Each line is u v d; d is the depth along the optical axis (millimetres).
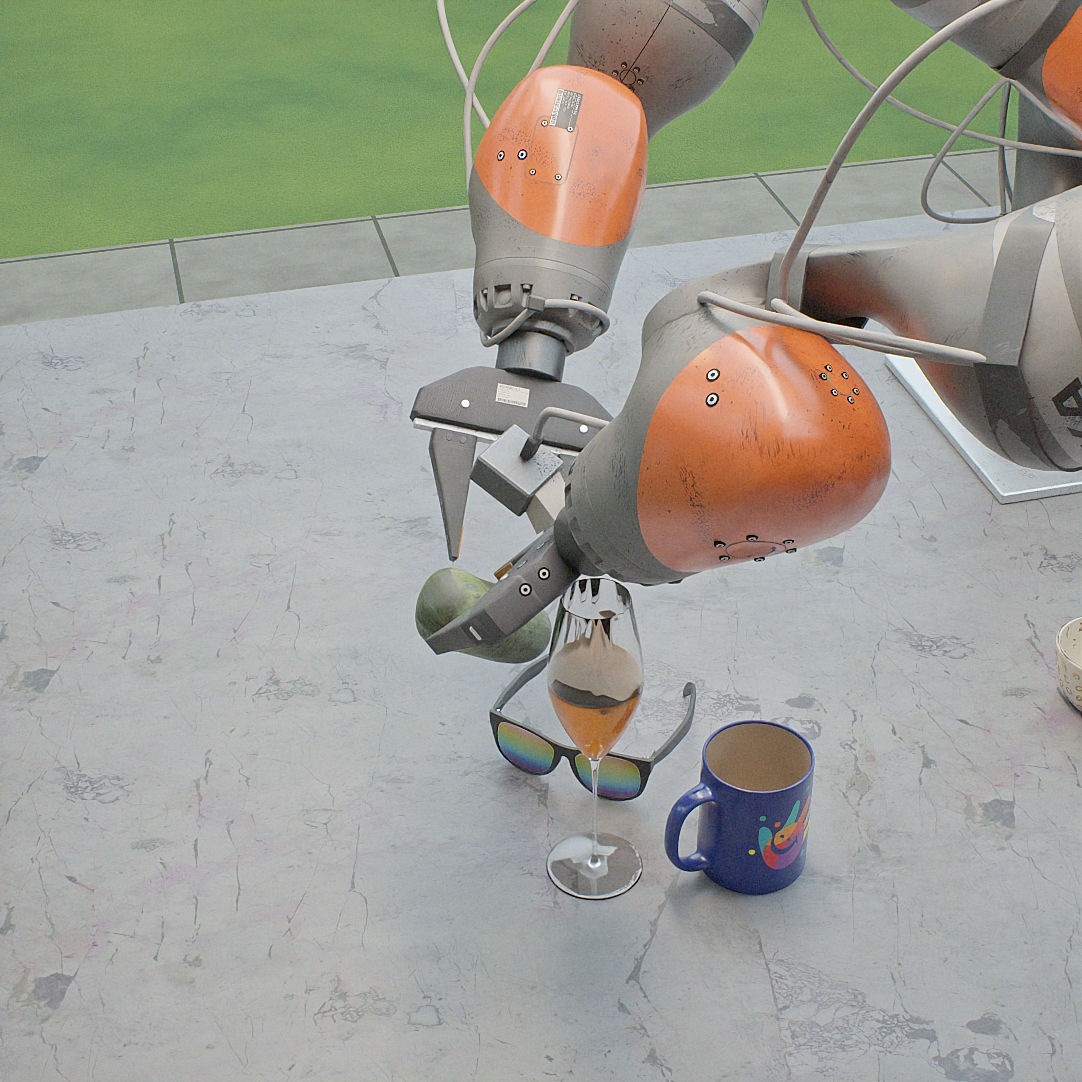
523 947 1328
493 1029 1266
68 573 1718
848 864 1392
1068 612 1648
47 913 1360
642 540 1064
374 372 2023
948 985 1292
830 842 1412
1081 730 1515
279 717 1543
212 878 1389
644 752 1501
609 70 1449
